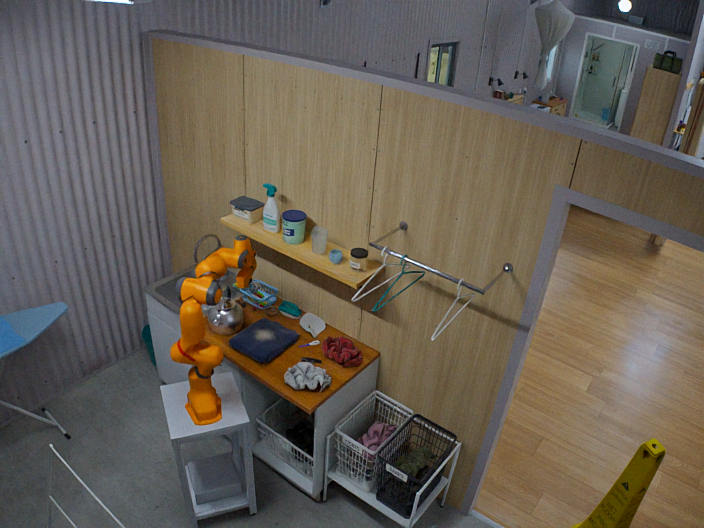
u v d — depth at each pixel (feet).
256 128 9.920
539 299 7.751
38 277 10.949
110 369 13.308
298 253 9.417
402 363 9.939
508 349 8.361
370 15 16.453
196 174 11.617
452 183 7.856
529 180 7.099
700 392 13.965
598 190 6.561
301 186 9.782
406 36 18.438
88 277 11.965
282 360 9.779
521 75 28.355
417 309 9.212
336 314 10.537
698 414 13.210
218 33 12.315
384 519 10.357
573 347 15.456
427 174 8.060
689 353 15.481
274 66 9.065
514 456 11.904
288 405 11.832
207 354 8.303
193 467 10.096
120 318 13.219
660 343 15.848
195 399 8.680
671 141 27.755
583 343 15.646
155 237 13.176
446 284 8.632
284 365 9.670
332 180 9.269
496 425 9.097
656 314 17.220
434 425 9.774
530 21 26.678
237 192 10.975
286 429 11.696
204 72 10.213
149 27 10.809
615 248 21.116
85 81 10.171
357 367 9.769
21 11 8.559
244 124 10.078
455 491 10.419
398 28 17.917
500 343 8.414
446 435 9.687
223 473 10.050
